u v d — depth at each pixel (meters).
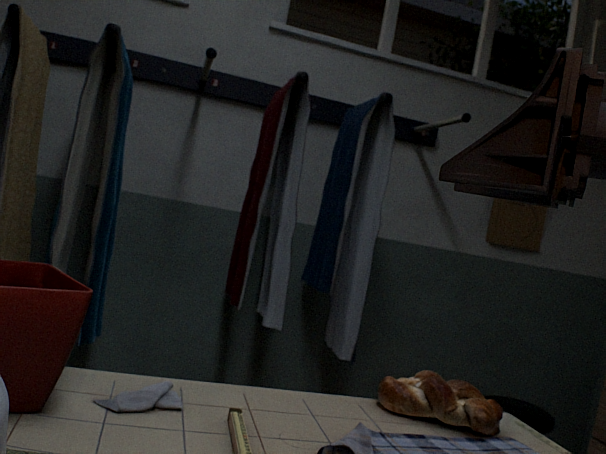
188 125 2.395
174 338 2.435
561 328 2.926
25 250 2.168
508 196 0.481
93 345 2.353
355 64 2.562
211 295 2.463
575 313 2.942
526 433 1.010
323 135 2.545
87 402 0.784
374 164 2.185
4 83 1.969
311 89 2.518
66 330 0.694
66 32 2.252
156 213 2.384
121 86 1.900
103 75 2.103
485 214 2.775
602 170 0.410
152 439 0.709
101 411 0.763
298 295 2.561
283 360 2.562
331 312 2.506
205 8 2.383
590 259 2.945
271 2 2.451
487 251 2.790
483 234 2.779
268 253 2.349
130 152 2.344
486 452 0.878
